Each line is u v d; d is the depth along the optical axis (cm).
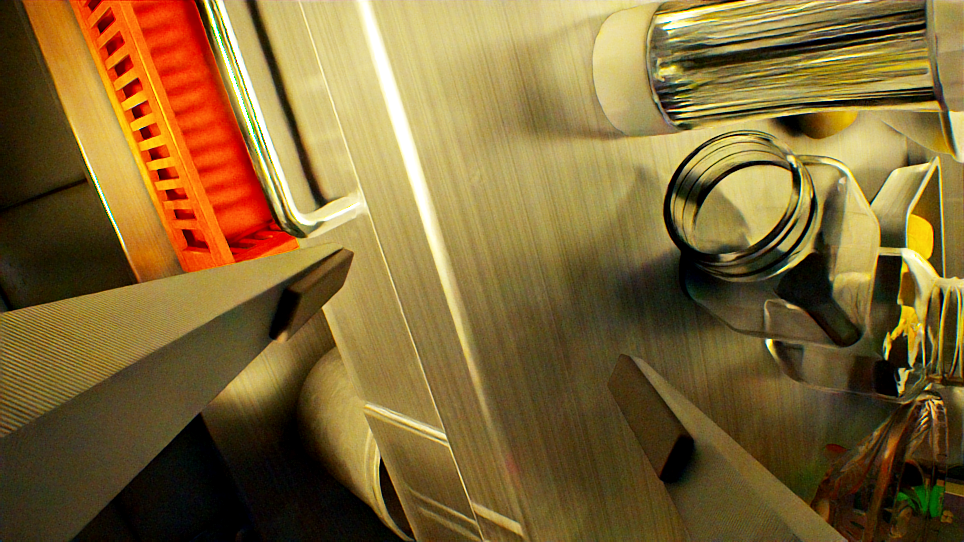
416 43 22.1
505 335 25.9
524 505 27.3
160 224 76.3
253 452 86.0
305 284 7.3
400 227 24.3
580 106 28.4
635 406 8.8
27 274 85.4
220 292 5.5
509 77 25.3
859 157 57.1
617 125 29.6
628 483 32.7
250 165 82.7
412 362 34.5
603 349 30.4
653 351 33.5
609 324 30.7
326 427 82.1
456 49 23.3
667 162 33.5
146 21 72.4
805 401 50.2
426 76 22.5
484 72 24.4
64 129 87.7
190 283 5.4
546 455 28.0
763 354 43.6
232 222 81.5
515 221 25.9
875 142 60.8
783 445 47.5
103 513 93.5
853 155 55.8
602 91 28.6
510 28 25.2
